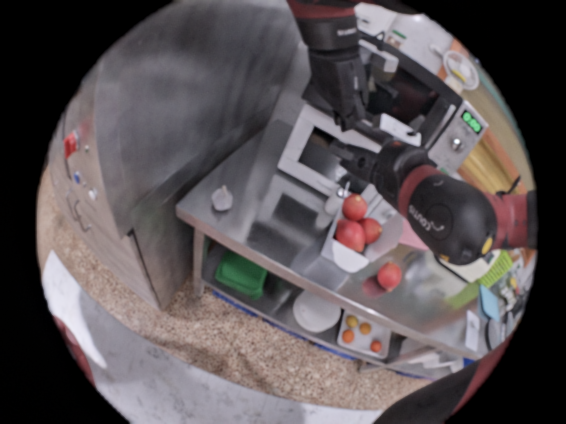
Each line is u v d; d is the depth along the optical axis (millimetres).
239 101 675
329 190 773
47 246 864
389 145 282
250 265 1097
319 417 344
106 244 654
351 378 1197
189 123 498
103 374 238
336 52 246
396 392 1182
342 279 621
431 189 220
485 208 172
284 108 1050
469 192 187
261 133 924
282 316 1038
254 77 655
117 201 383
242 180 720
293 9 182
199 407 294
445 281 776
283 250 615
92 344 267
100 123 236
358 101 303
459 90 507
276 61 714
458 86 496
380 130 322
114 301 998
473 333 658
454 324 655
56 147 346
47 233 908
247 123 858
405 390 1202
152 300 852
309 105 612
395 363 972
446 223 197
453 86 509
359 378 1208
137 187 433
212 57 399
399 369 1029
